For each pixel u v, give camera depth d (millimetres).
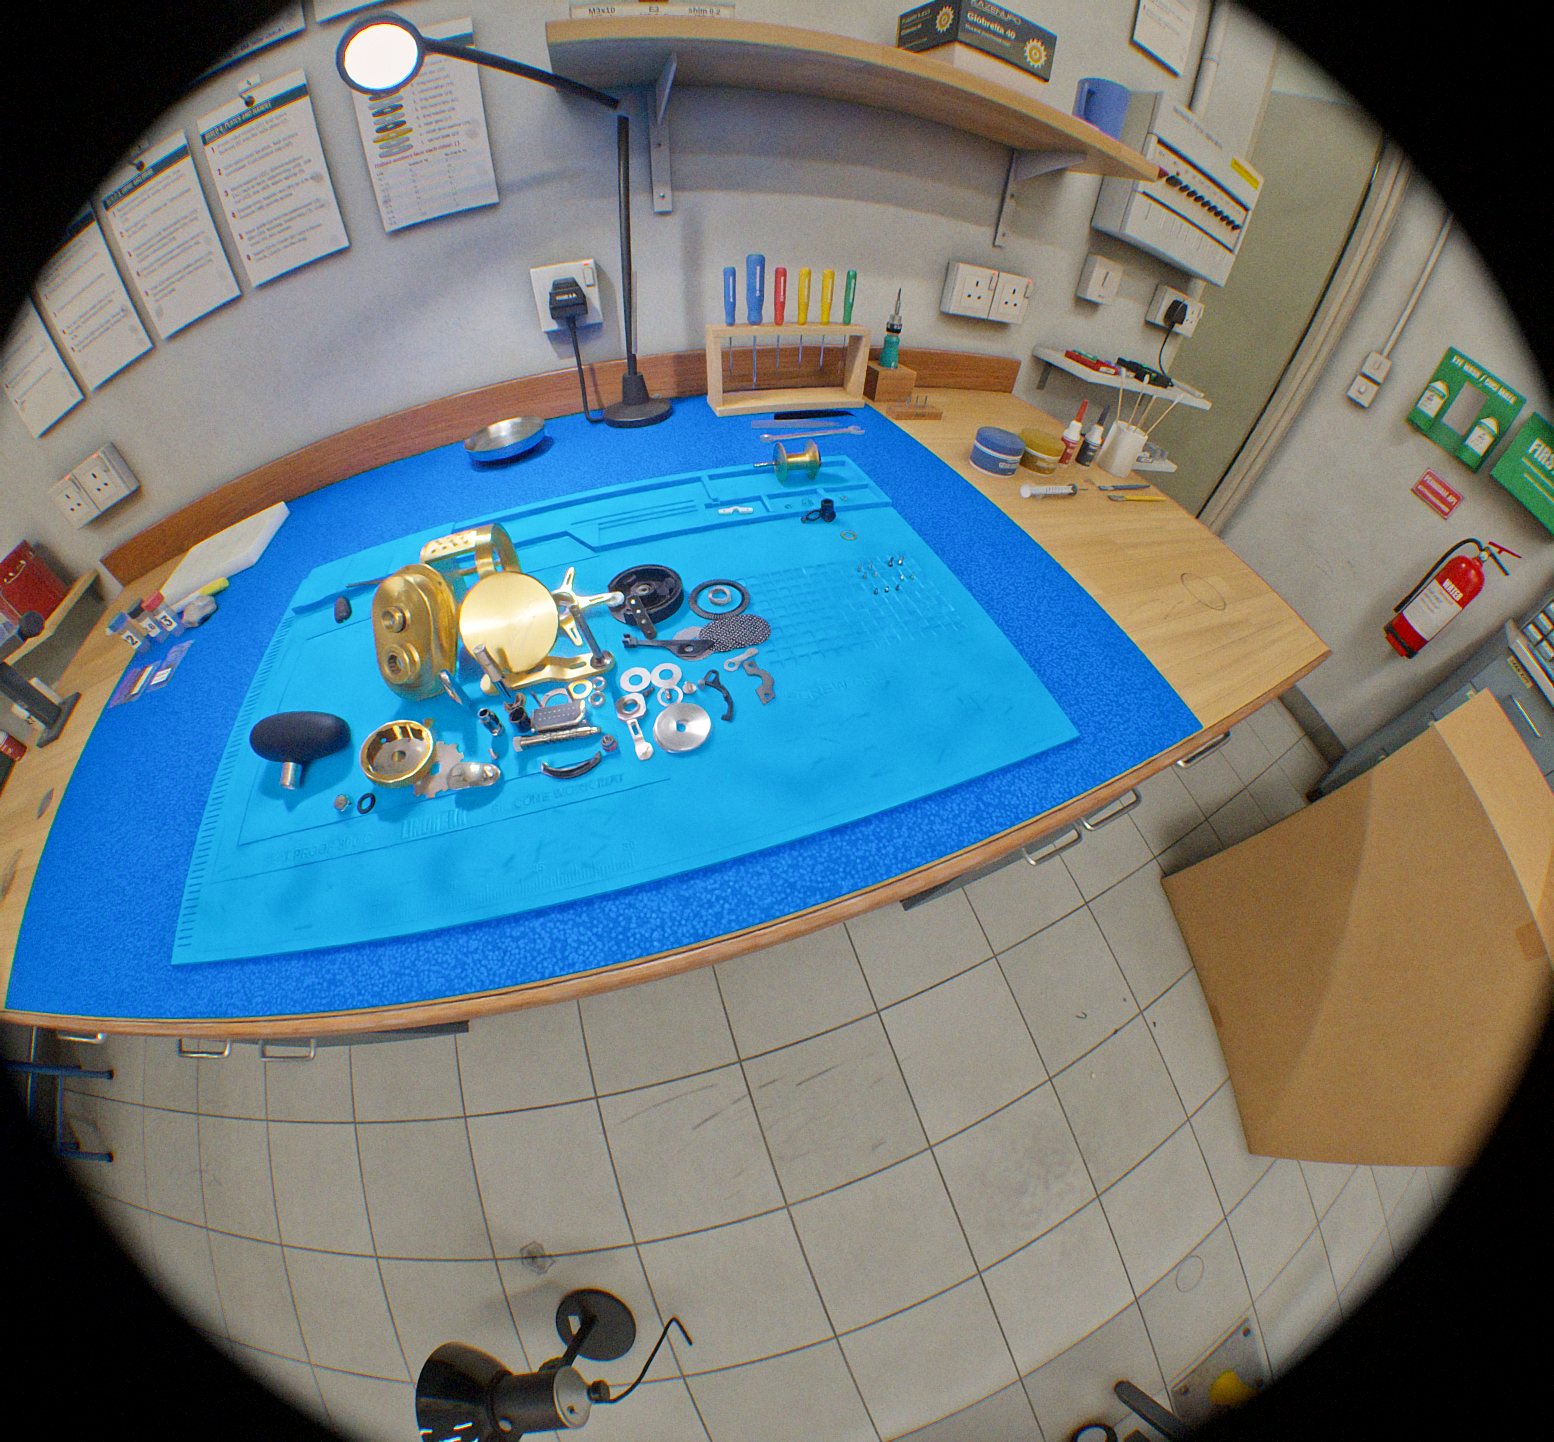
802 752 255
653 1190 602
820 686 283
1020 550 394
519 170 322
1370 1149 264
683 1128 677
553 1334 398
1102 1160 592
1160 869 973
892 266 540
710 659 294
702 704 273
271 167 180
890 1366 382
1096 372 616
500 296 436
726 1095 719
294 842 203
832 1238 554
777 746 257
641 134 330
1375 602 894
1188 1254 415
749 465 450
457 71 198
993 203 467
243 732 245
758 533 382
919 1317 444
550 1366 283
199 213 165
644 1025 791
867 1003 827
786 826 229
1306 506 1063
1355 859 463
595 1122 671
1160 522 474
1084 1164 595
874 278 552
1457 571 542
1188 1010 754
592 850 218
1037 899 947
